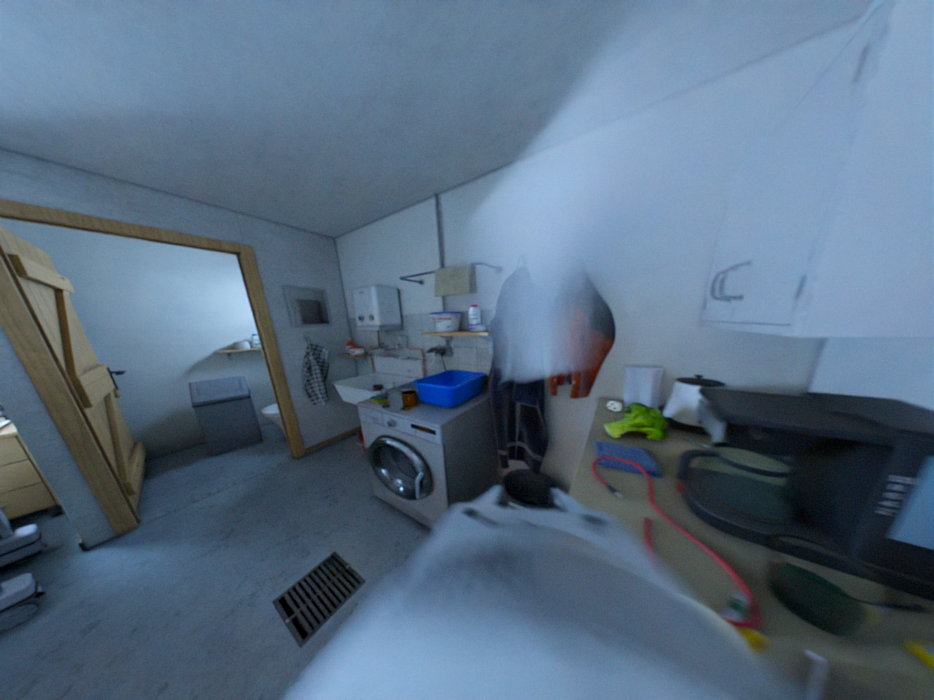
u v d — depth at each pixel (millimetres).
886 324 345
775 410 387
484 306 1395
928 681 249
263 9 557
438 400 1203
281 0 543
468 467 1230
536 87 765
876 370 595
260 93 756
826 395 421
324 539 1199
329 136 937
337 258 2056
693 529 434
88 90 730
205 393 1977
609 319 1063
